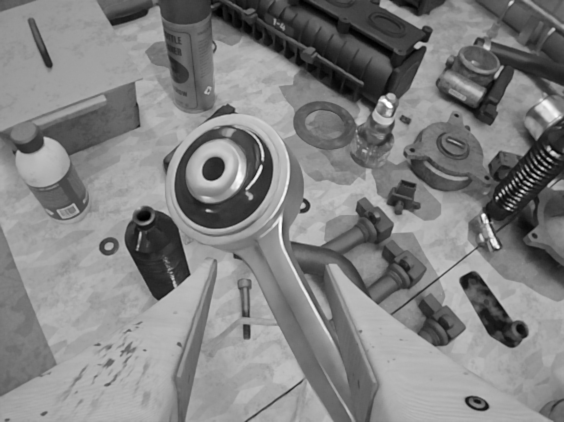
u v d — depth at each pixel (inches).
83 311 18.27
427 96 27.60
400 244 21.58
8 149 22.31
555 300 20.75
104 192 21.49
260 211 5.59
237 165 5.56
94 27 22.11
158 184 22.05
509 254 21.91
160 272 14.62
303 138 24.50
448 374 3.55
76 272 19.15
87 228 20.36
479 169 22.34
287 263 5.56
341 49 24.38
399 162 24.39
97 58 20.84
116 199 21.35
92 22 22.33
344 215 22.16
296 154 23.93
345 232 20.60
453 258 21.46
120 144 23.16
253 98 25.90
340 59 24.67
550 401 18.03
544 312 20.35
